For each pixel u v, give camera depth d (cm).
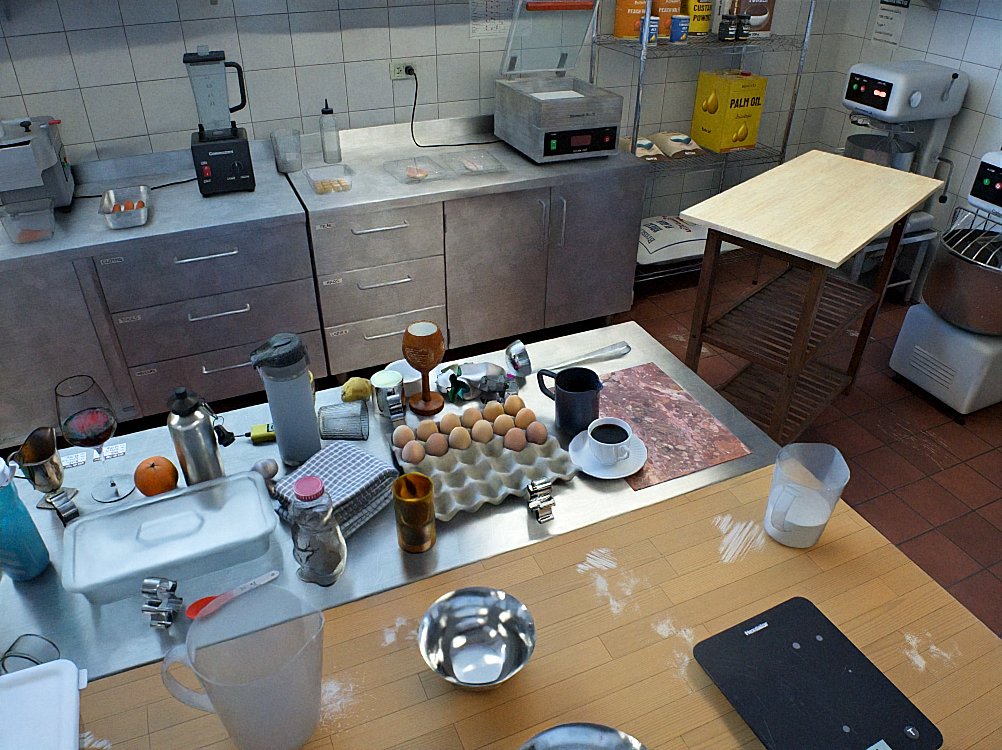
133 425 282.3
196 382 263.6
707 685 97.8
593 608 108.8
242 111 282.3
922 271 367.7
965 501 248.0
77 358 243.7
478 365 153.9
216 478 129.4
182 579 112.5
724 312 261.0
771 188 242.8
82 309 235.9
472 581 113.1
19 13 235.5
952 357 277.7
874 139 344.8
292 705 95.0
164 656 100.8
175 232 230.7
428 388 148.7
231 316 255.8
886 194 240.4
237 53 270.5
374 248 264.4
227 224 236.3
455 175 276.1
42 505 124.9
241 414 148.9
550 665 100.5
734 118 338.9
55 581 111.5
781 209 226.3
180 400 120.7
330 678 98.5
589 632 105.2
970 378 272.2
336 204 249.9
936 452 270.7
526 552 118.2
